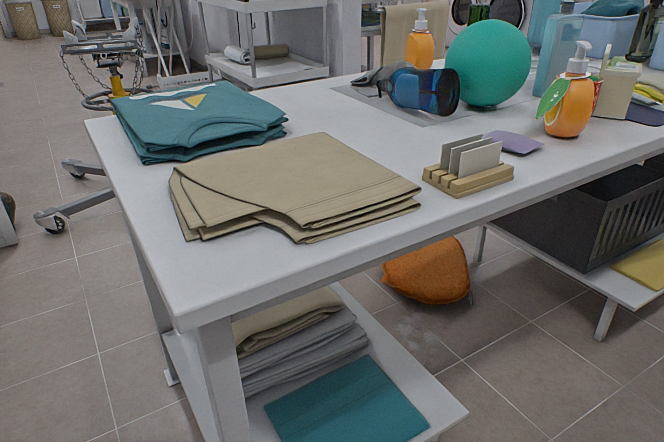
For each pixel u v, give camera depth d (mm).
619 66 953
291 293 606
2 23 6972
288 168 720
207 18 4286
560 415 1283
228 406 625
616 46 1429
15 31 6875
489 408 1307
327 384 1129
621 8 1467
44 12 7185
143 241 602
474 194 694
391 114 1024
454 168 708
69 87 4464
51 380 1425
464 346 1508
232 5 2381
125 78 4726
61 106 3926
